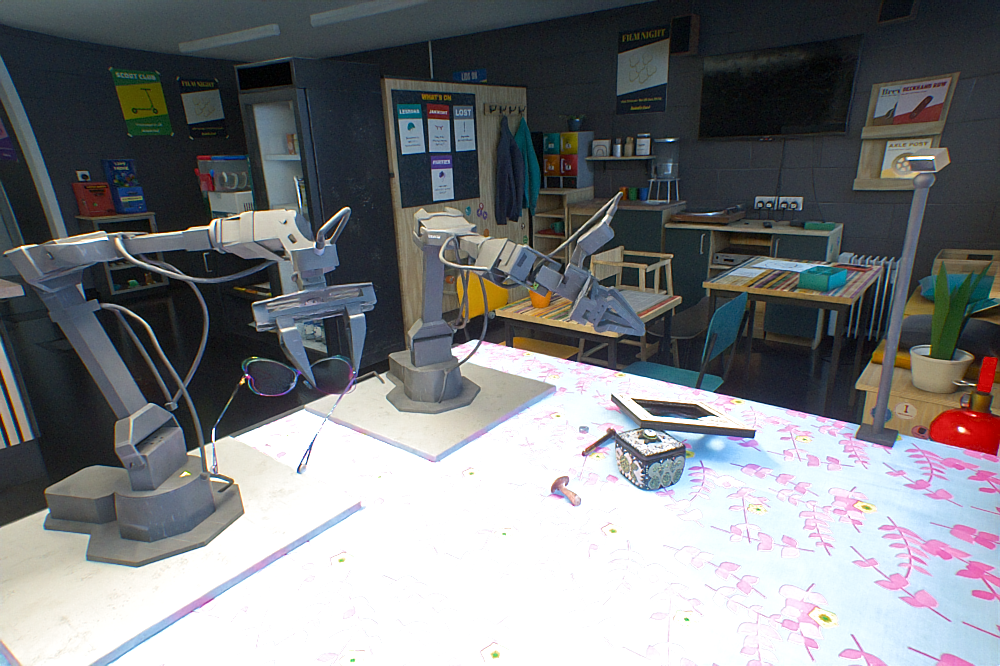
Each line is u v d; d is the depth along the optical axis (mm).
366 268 3867
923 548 889
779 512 972
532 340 3068
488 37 5532
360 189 3735
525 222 5157
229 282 4523
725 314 2197
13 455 2797
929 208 3874
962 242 3825
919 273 3988
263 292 4313
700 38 4428
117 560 888
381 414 1330
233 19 4792
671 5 4494
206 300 4638
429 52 5976
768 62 4134
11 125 5844
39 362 4417
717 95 4382
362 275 3851
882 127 3849
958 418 1494
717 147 4545
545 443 1208
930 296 3236
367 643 749
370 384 1497
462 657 723
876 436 1173
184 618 804
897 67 3804
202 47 5687
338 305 798
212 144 6964
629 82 4824
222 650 751
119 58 6181
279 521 969
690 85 4552
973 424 1469
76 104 5978
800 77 4044
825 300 2594
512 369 1601
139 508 905
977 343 2433
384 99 3835
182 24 5001
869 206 4056
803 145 4197
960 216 3800
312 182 3471
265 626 783
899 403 2357
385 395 1428
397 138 3927
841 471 1082
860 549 886
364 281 3872
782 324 4168
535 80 5346
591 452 1168
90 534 948
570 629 757
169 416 974
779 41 4133
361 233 3793
